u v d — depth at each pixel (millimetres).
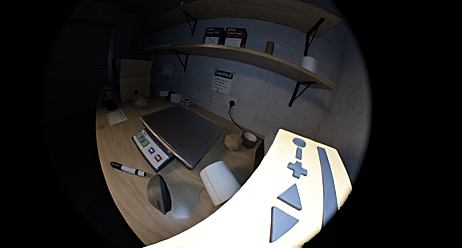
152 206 118
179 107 550
